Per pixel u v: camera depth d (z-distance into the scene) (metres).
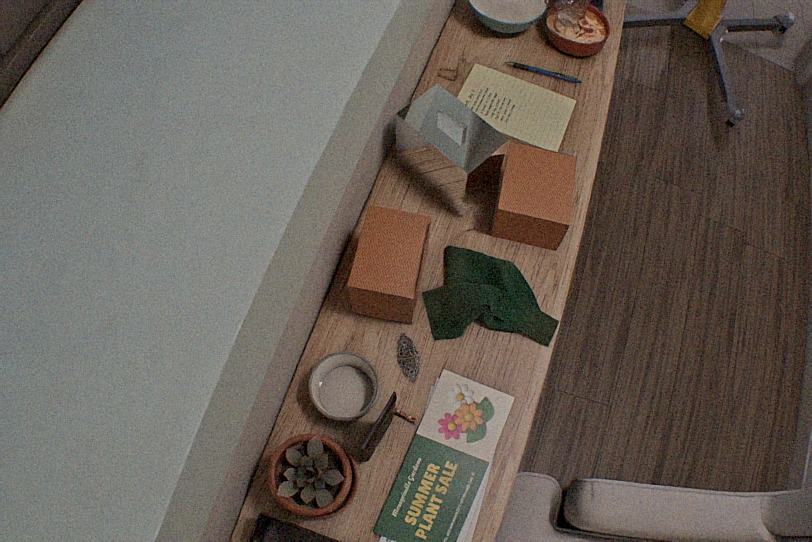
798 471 1.531
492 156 0.848
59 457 0.480
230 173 0.593
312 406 0.827
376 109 0.754
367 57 0.653
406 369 0.845
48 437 0.486
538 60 1.070
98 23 0.687
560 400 1.692
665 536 1.026
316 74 0.643
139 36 0.673
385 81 0.750
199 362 0.519
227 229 0.569
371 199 0.951
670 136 2.056
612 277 1.839
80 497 0.467
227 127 0.615
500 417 0.817
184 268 0.553
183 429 0.495
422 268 0.858
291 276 0.635
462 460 0.794
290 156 0.601
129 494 0.471
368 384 0.834
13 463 0.474
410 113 0.865
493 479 0.790
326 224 0.704
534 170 0.876
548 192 0.862
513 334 0.870
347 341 0.864
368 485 0.786
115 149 0.606
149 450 0.487
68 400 0.501
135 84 0.642
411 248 0.805
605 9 1.135
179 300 0.541
